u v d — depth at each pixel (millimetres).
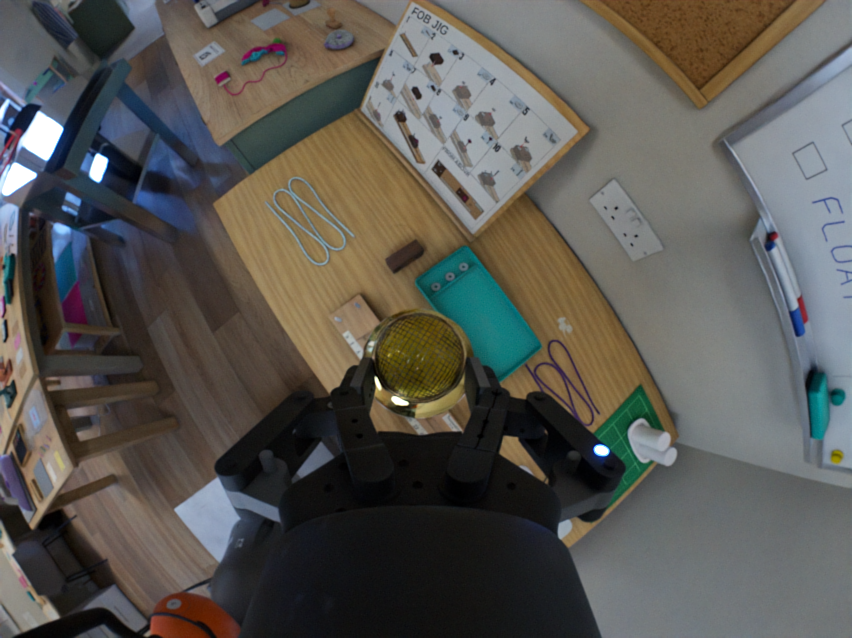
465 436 97
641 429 573
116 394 924
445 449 99
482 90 440
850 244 104
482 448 90
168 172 1381
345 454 89
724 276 326
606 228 519
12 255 518
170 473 1193
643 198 397
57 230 1056
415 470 89
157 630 154
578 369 617
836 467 143
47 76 694
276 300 596
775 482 289
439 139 556
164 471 1191
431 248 627
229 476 76
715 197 276
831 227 125
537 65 382
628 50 243
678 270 412
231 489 78
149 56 1499
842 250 118
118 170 965
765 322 279
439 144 562
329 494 77
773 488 284
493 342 610
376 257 618
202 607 236
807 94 79
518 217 647
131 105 766
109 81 536
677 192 331
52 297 820
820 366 186
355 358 593
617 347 629
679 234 371
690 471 530
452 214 623
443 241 630
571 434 101
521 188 498
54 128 451
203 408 1258
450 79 465
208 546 541
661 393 632
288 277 603
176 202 1364
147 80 1462
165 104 1438
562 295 633
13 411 469
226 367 1292
